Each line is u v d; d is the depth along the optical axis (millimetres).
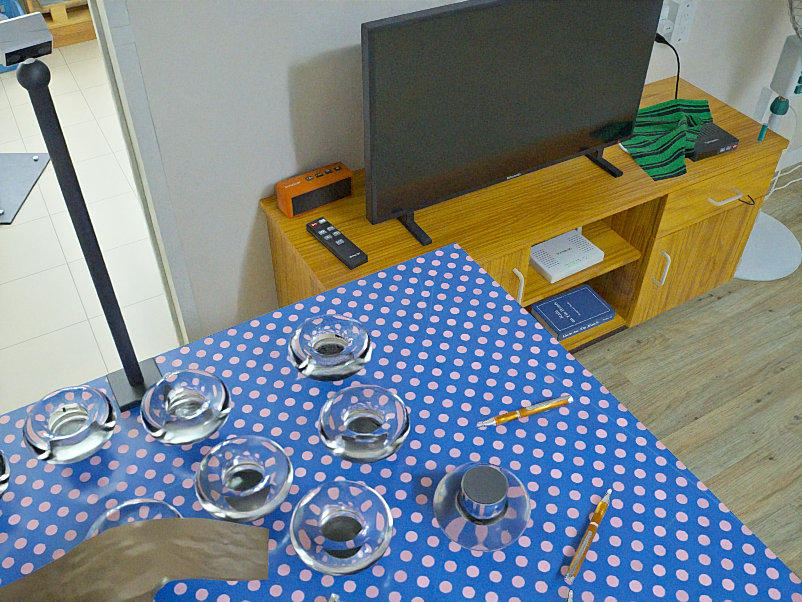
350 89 1682
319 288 1588
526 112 1625
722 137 1905
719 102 2104
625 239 2013
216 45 1462
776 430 1961
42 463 825
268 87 1576
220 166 1634
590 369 2116
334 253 1587
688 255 2052
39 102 638
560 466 830
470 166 1639
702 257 2100
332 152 1764
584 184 1794
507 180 1802
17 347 2157
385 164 1514
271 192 1745
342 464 830
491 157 1655
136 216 2619
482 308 1013
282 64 1560
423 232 1633
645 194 1767
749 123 2020
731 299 2332
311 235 1641
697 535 768
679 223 1926
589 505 794
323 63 1607
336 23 1565
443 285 1046
